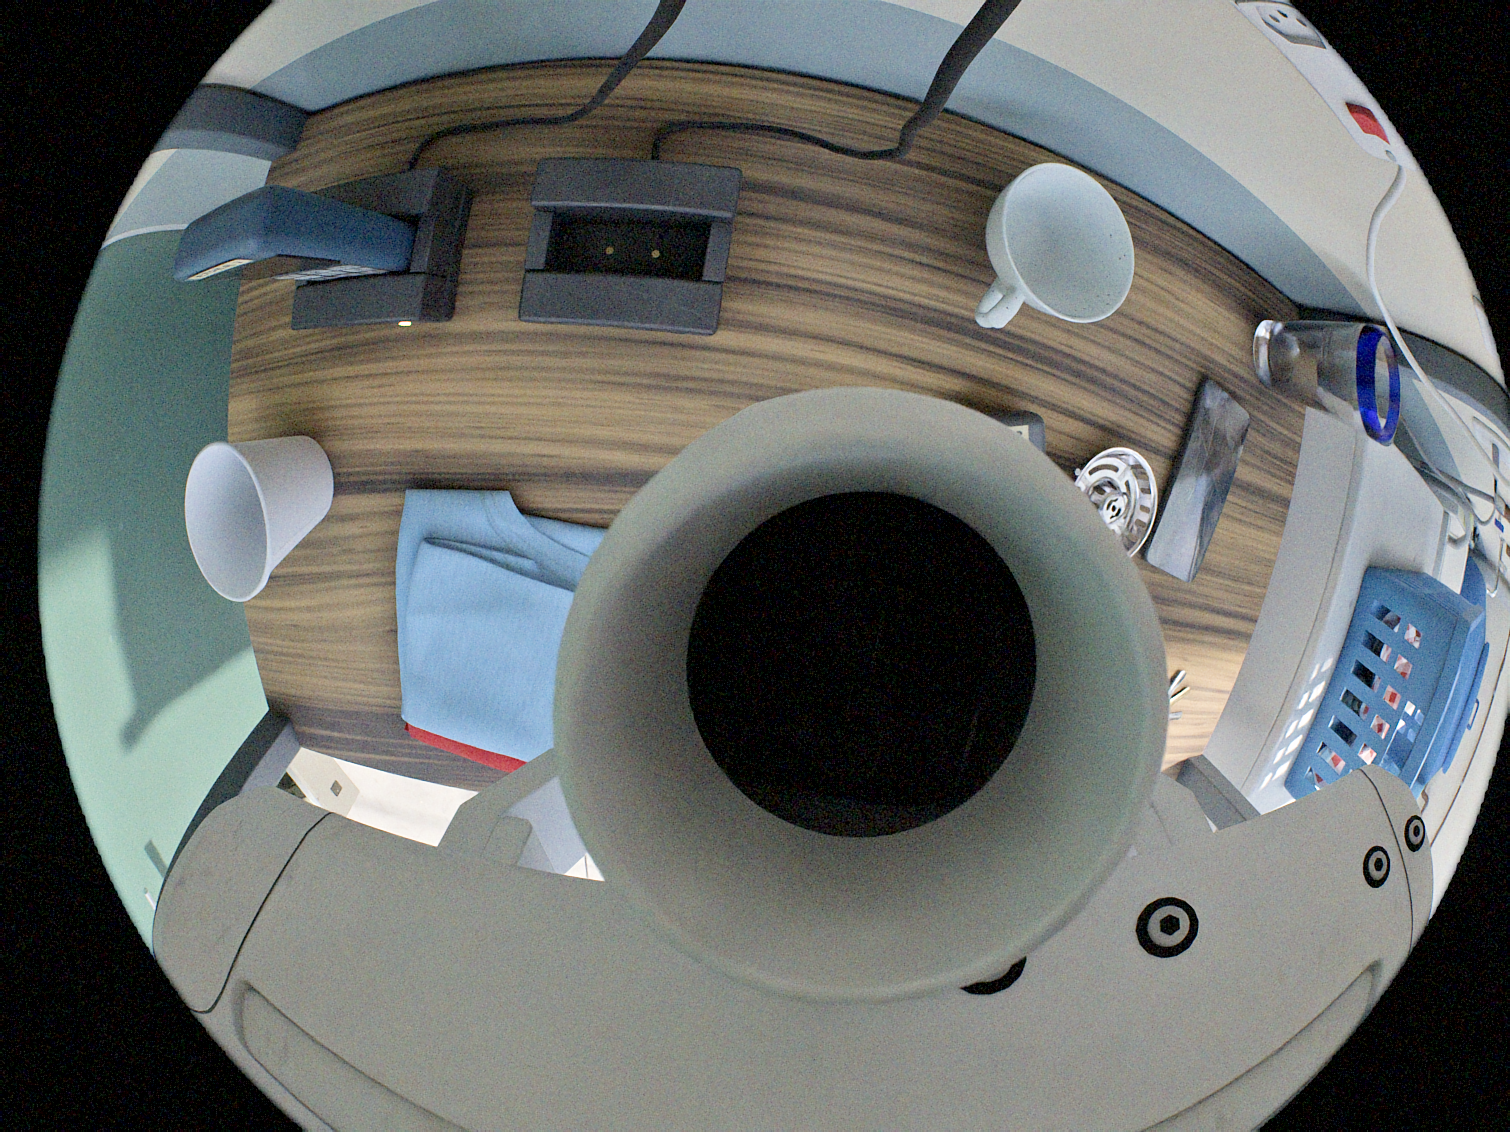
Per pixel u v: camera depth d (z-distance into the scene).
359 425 0.294
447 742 0.344
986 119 0.285
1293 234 0.231
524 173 0.264
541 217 0.234
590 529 0.333
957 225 0.307
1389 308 0.206
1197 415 0.358
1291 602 0.474
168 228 0.243
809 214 0.296
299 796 1.080
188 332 0.407
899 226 0.304
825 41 0.225
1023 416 0.327
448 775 0.379
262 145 0.171
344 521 0.310
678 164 0.226
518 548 0.323
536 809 0.081
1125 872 0.052
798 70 0.267
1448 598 0.317
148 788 0.291
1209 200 0.264
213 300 0.449
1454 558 0.629
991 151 0.292
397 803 1.297
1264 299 0.343
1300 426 0.388
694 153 0.276
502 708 0.337
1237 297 0.340
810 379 0.327
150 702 0.350
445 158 0.250
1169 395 0.359
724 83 0.262
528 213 0.273
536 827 0.081
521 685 0.335
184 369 0.419
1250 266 0.338
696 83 0.260
